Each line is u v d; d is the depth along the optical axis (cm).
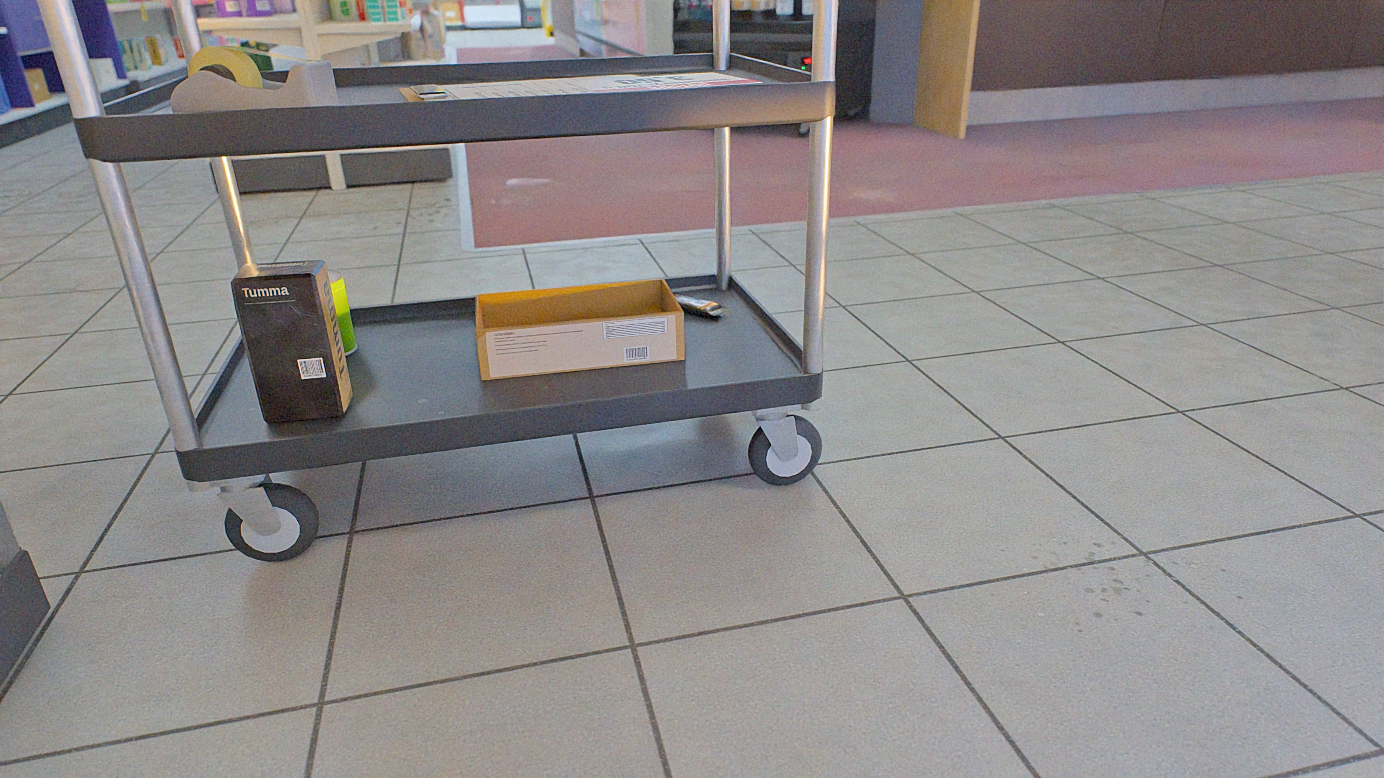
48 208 279.5
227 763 79.1
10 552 94.2
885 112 400.9
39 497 121.2
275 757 79.5
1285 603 95.6
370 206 274.2
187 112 82.5
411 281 204.7
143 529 113.4
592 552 106.6
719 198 140.7
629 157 339.7
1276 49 410.2
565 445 131.2
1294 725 80.4
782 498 116.6
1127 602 96.2
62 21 77.7
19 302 196.6
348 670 89.3
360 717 83.6
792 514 113.1
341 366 106.8
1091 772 76.1
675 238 233.5
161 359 91.0
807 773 76.6
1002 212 250.5
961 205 259.0
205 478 96.9
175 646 93.2
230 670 89.7
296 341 101.7
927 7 372.9
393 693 86.3
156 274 213.7
